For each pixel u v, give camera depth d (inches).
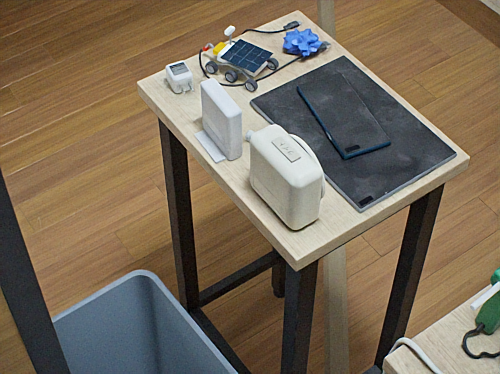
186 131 45.33
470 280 72.89
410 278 51.45
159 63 91.58
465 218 77.39
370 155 43.68
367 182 42.49
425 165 43.21
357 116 45.04
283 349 49.44
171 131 46.56
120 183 80.44
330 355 68.01
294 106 46.05
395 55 92.27
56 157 82.69
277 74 48.22
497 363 36.04
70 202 78.95
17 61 92.16
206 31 95.06
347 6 97.98
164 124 49.49
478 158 82.27
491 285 38.73
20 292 22.88
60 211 78.25
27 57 92.57
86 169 81.63
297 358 49.01
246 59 47.04
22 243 21.67
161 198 79.21
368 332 69.65
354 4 98.23
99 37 94.61
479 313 36.82
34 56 92.66
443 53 92.53
